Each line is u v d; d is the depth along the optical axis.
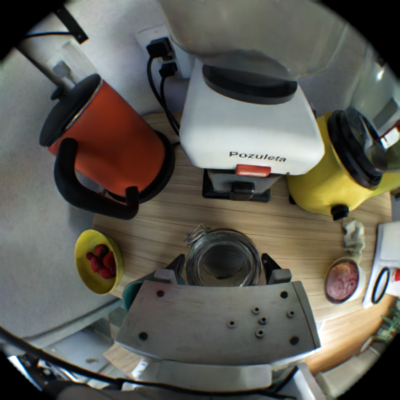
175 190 0.291
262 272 0.235
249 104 0.090
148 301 0.095
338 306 0.174
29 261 0.168
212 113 0.093
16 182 0.139
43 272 0.203
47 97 0.149
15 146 0.117
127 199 0.228
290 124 0.082
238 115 0.090
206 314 0.083
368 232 0.187
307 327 0.053
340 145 0.108
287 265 0.228
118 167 0.190
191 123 0.095
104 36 0.105
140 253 0.281
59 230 0.267
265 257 0.140
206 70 0.094
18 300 0.102
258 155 0.097
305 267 0.219
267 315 0.073
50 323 0.170
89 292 0.356
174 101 0.317
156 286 0.110
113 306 0.474
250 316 0.076
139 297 0.099
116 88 0.262
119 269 0.232
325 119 0.129
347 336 0.556
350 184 0.116
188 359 0.053
